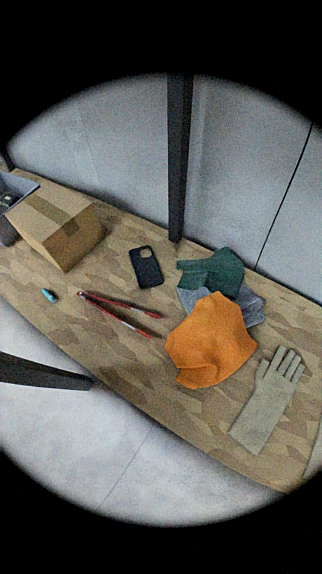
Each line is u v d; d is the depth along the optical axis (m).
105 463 0.567
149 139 0.539
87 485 0.533
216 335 0.516
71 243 0.611
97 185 0.841
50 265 0.679
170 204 0.587
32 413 0.624
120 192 0.801
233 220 0.616
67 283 0.646
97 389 0.668
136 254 0.694
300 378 0.517
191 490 0.535
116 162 0.677
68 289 0.636
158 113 0.461
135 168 0.657
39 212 0.575
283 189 0.455
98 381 0.680
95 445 0.590
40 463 0.552
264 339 0.567
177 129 0.393
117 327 0.581
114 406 0.645
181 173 0.487
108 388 0.670
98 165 0.736
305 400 0.491
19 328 0.760
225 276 0.645
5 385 0.660
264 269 0.704
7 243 0.710
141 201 0.778
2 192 0.871
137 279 0.641
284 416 0.475
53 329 0.576
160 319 0.592
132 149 0.597
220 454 0.440
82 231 0.622
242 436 0.448
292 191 0.446
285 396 0.487
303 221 0.488
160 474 0.556
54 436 0.596
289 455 0.432
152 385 0.512
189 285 0.625
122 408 0.643
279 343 0.561
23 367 0.329
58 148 0.766
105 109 0.516
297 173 0.407
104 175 0.766
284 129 0.350
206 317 0.527
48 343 0.736
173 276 0.660
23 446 0.572
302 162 0.383
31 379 0.363
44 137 0.745
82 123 0.598
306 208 0.458
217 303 0.544
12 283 0.647
